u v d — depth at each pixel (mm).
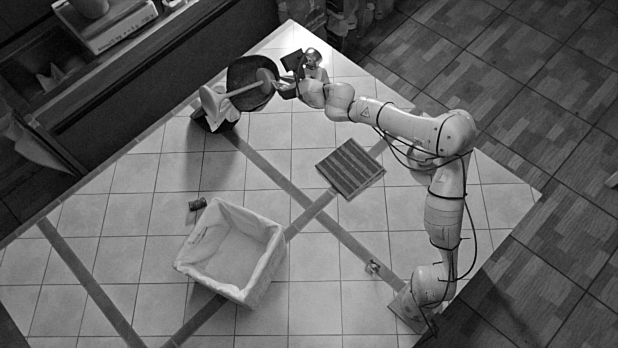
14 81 2178
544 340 2129
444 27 3048
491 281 2268
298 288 1512
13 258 1628
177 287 1541
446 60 2920
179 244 1611
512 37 2971
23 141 2128
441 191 1061
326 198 1655
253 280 1320
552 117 2676
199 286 1537
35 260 1619
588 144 2580
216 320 1482
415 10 3135
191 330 1473
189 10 2151
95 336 1484
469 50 2945
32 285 1577
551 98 2737
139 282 1557
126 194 1716
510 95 2766
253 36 2624
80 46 2129
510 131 2652
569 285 2235
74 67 2369
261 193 1681
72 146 2144
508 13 3068
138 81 2195
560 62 2854
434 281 1152
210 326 1475
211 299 1515
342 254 1556
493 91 2787
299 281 1523
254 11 2497
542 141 2608
